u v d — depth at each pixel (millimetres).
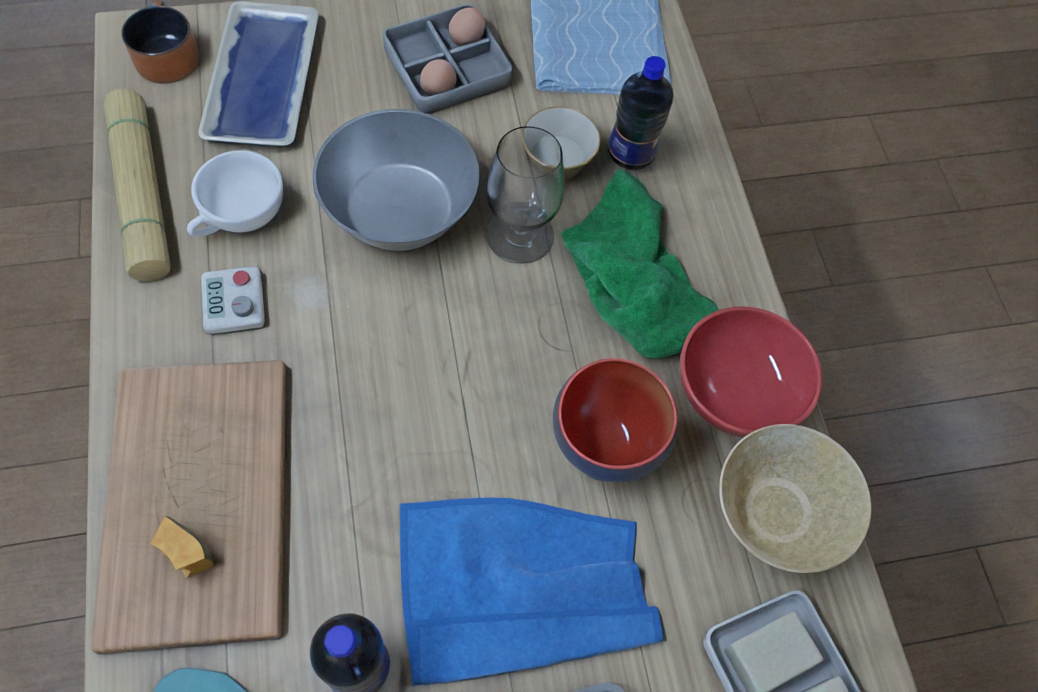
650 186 1176
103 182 1127
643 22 1288
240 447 971
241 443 973
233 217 1109
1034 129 2382
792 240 2183
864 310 2112
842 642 942
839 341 2072
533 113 1216
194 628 889
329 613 922
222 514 939
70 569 1751
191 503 942
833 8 2527
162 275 1067
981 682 1766
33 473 1827
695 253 1136
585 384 981
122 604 895
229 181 1122
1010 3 2579
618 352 1070
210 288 1052
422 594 933
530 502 982
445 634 916
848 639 943
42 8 2350
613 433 1003
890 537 1880
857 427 1983
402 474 990
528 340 1069
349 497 975
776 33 2472
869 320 2101
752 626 939
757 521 974
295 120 1161
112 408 1002
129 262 1037
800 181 2261
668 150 1203
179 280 1075
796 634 904
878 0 2551
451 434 1013
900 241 2202
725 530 985
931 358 2068
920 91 2414
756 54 2435
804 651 897
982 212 2255
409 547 953
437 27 1259
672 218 1157
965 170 2309
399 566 947
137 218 1057
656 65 1047
